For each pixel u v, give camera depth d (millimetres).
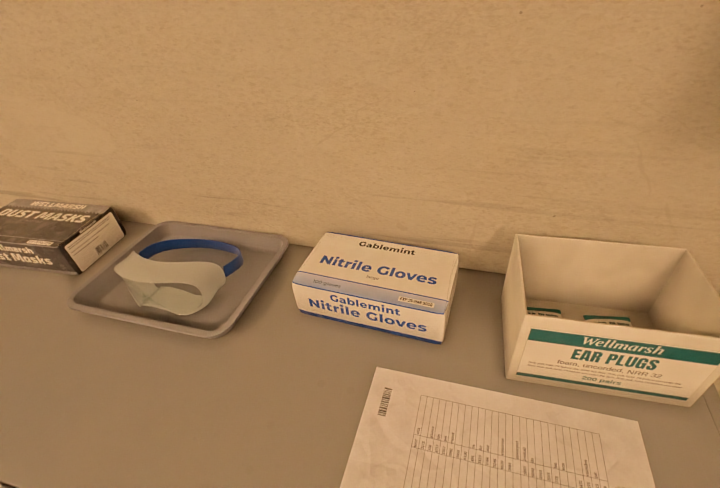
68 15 523
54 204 706
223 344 520
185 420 438
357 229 630
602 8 371
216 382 475
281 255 622
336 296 507
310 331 531
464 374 470
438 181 536
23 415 451
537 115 448
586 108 430
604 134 442
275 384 469
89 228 653
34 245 611
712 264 508
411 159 525
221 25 478
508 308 491
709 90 390
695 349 369
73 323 561
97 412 450
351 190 584
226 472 393
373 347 506
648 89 403
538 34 398
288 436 419
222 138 586
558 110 439
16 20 549
